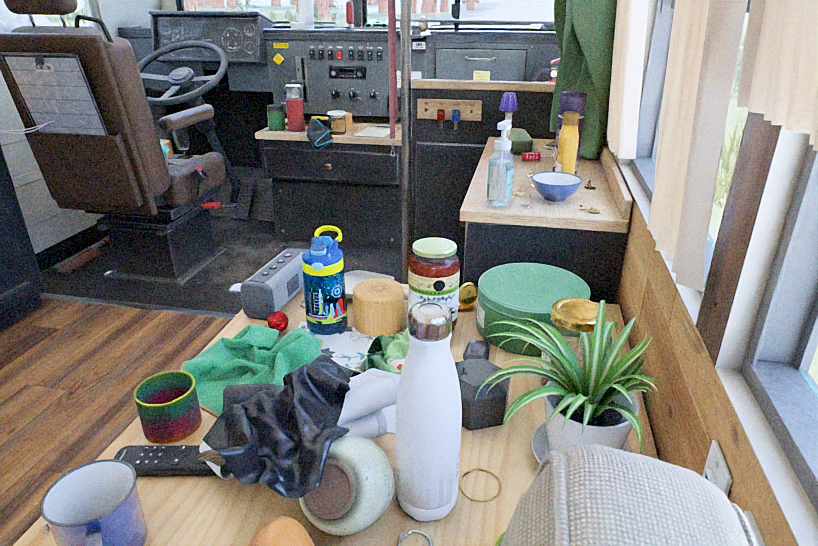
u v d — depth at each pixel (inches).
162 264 97.81
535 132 68.34
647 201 39.66
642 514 9.25
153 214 86.96
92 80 76.00
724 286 21.49
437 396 21.83
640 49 38.86
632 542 8.73
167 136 134.01
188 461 27.23
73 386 71.92
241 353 35.93
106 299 92.88
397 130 107.51
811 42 13.45
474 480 26.97
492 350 37.01
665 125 26.51
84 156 81.68
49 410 67.71
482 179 51.02
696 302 26.36
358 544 23.79
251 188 127.18
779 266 19.03
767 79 16.61
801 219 18.56
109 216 97.12
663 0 42.83
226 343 35.53
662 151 26.57
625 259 42.44
